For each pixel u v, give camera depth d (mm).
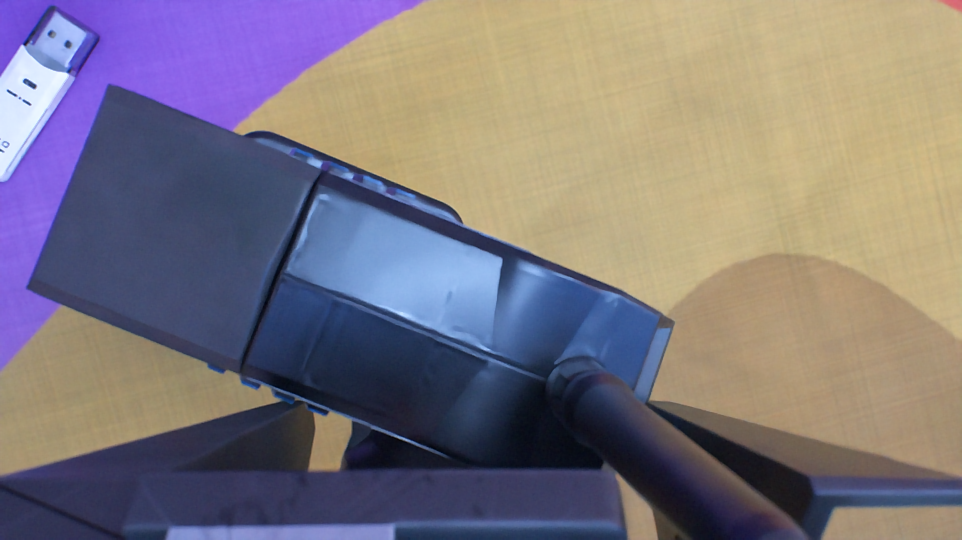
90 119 311
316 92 318
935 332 345
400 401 171
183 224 171
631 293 332
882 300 342
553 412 169
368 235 171
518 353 170
